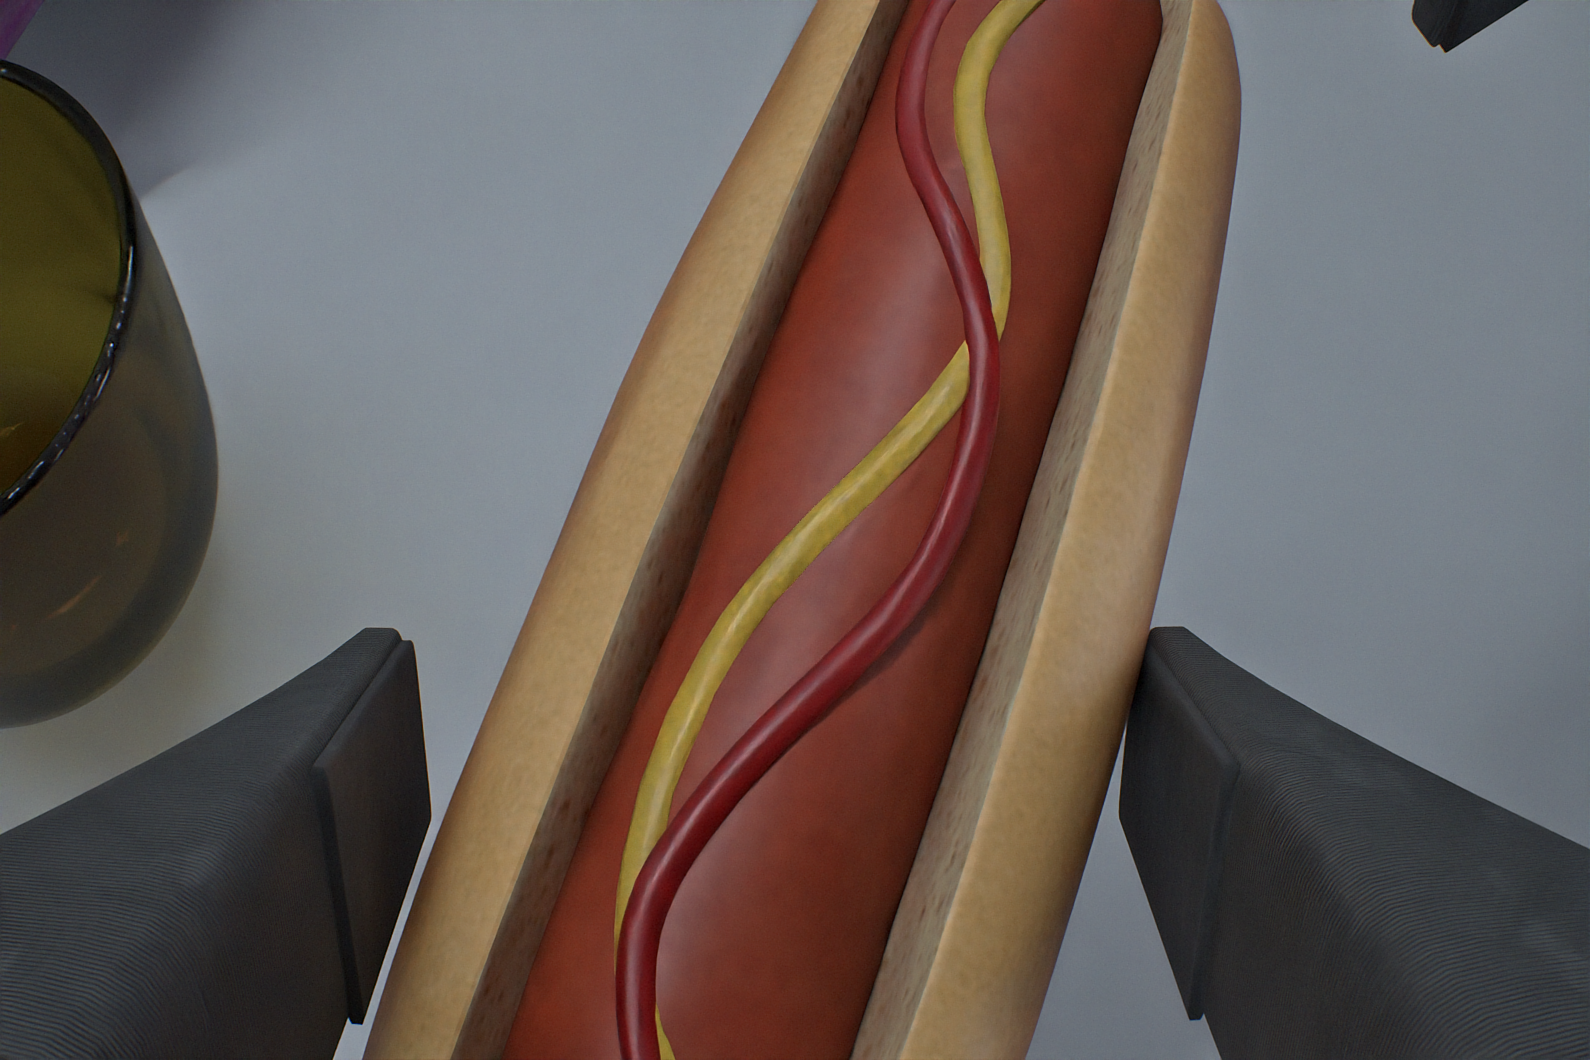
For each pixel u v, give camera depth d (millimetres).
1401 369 317
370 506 254
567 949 96
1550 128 363
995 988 95
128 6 281
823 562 102
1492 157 352
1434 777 85
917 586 102
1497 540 306
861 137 122
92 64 274
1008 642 106
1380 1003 66
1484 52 367
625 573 103
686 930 93
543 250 280
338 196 275
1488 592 300
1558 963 62
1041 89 117
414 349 267
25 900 67
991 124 114
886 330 108
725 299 110
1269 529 293
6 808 220
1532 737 290
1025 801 97
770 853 96
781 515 105
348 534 251
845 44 118
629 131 294
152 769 84
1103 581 103
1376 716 283
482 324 271
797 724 97
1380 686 285
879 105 121
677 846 95
